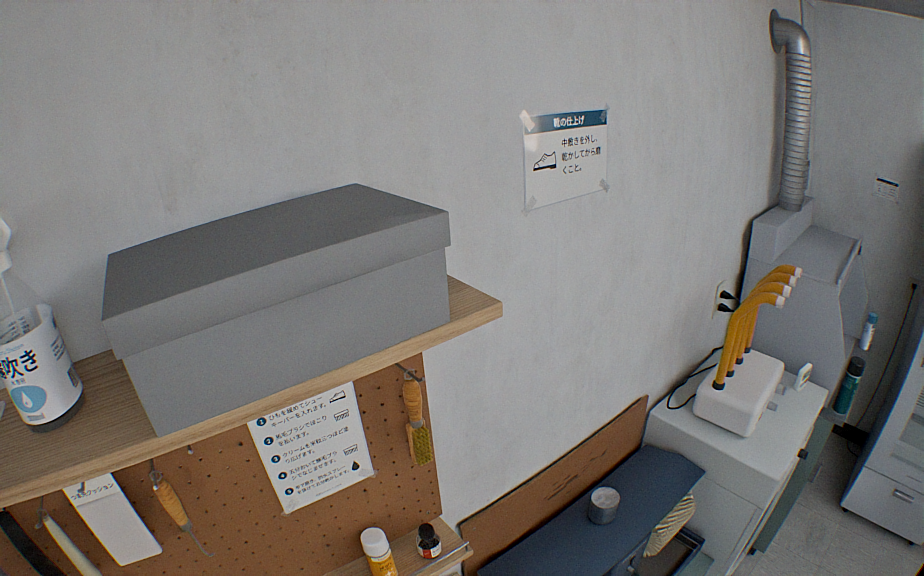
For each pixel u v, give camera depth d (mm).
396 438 737
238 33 451
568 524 1066
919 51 1246
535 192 790
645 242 1051
